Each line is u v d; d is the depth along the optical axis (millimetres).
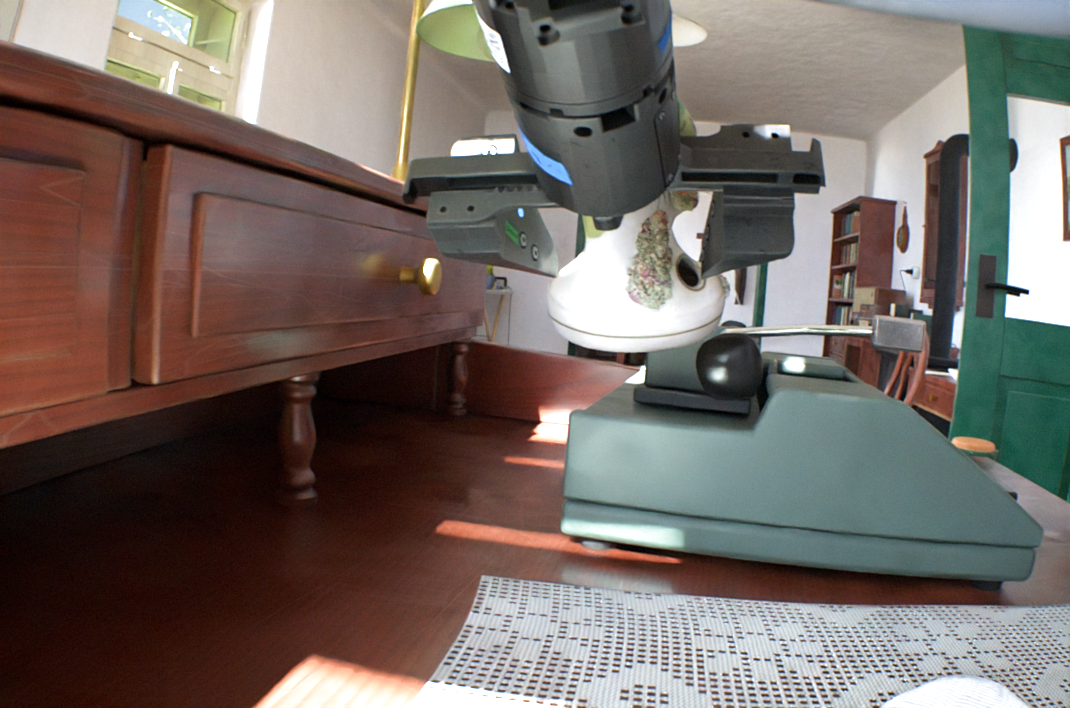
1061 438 1447
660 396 448
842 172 5410
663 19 187
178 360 270
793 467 359
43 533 317
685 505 377
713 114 5307
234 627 266
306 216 359
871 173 5199
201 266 274
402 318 530
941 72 3380
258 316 324
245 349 322
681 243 9107
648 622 310
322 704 222
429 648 273
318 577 330
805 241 5530
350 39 3266
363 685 239
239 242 300
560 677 259
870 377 3625
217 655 242
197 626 261
